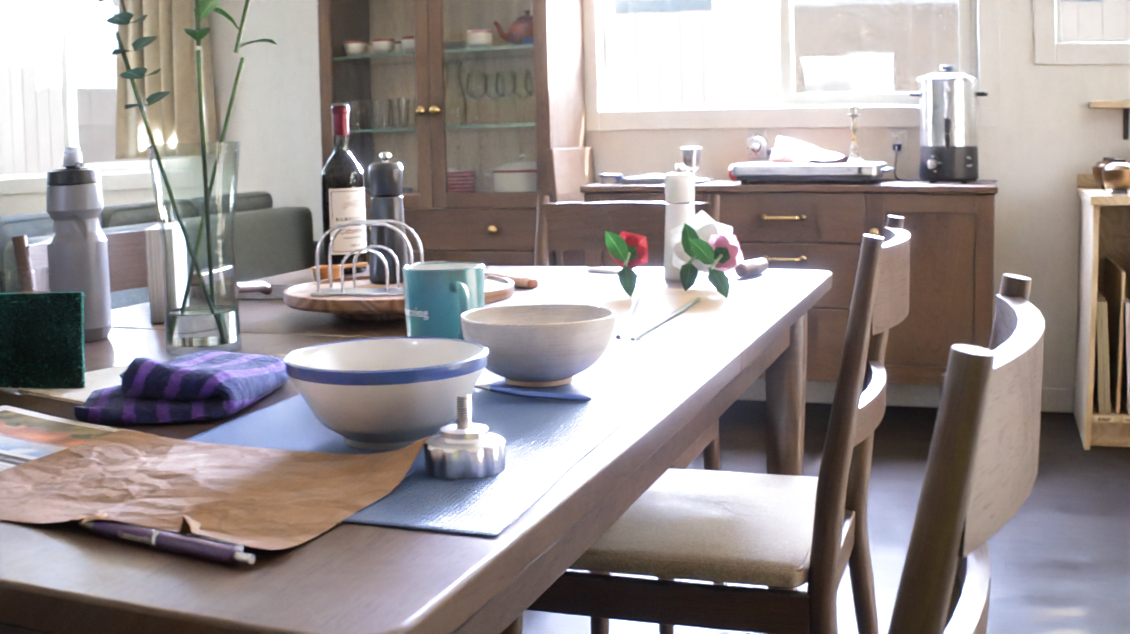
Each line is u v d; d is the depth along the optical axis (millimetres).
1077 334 4116
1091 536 2865
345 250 2132
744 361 1293
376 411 851
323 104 4592
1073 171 4093
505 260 4425
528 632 2443
